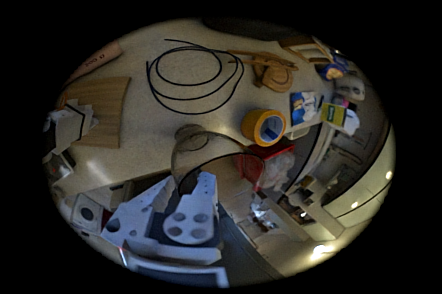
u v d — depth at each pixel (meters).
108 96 0.086
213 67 0.133
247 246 0.363
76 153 0.097
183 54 0.095
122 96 0.101
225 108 0.197
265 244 2.099
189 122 0.188
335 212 0.586
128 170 0.188
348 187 0.519
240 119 0.225
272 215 1.954
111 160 0.157
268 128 0.266
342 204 0.521
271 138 0.245
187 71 0.124
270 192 1.742
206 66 0.128
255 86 0.185
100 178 0.158
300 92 0.237
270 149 0.921
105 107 0.095
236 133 0.244
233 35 0.072
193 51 0.095
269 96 0.213
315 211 0.849
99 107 0.088
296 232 1.132
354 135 0.504
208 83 0.153
